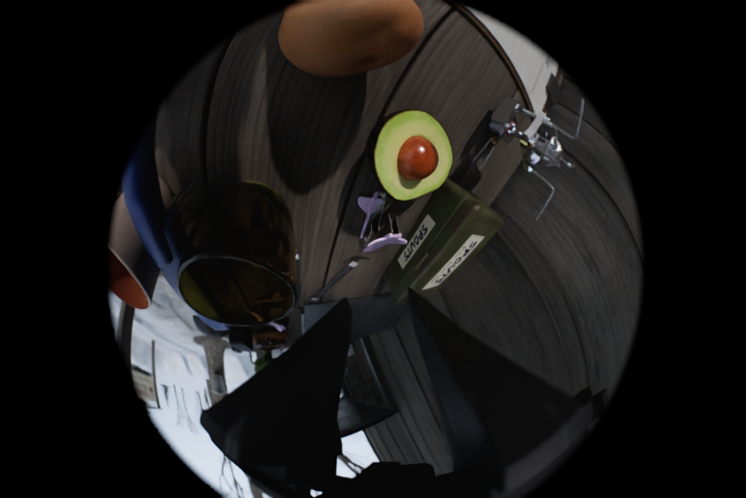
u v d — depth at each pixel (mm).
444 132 87
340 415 696
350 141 95
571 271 118
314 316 290
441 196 159
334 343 58
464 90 66
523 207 195
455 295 353
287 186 104
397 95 71
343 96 63
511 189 209
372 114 81
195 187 54
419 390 443
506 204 226
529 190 175
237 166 68
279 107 53
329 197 130
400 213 180
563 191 111
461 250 190
